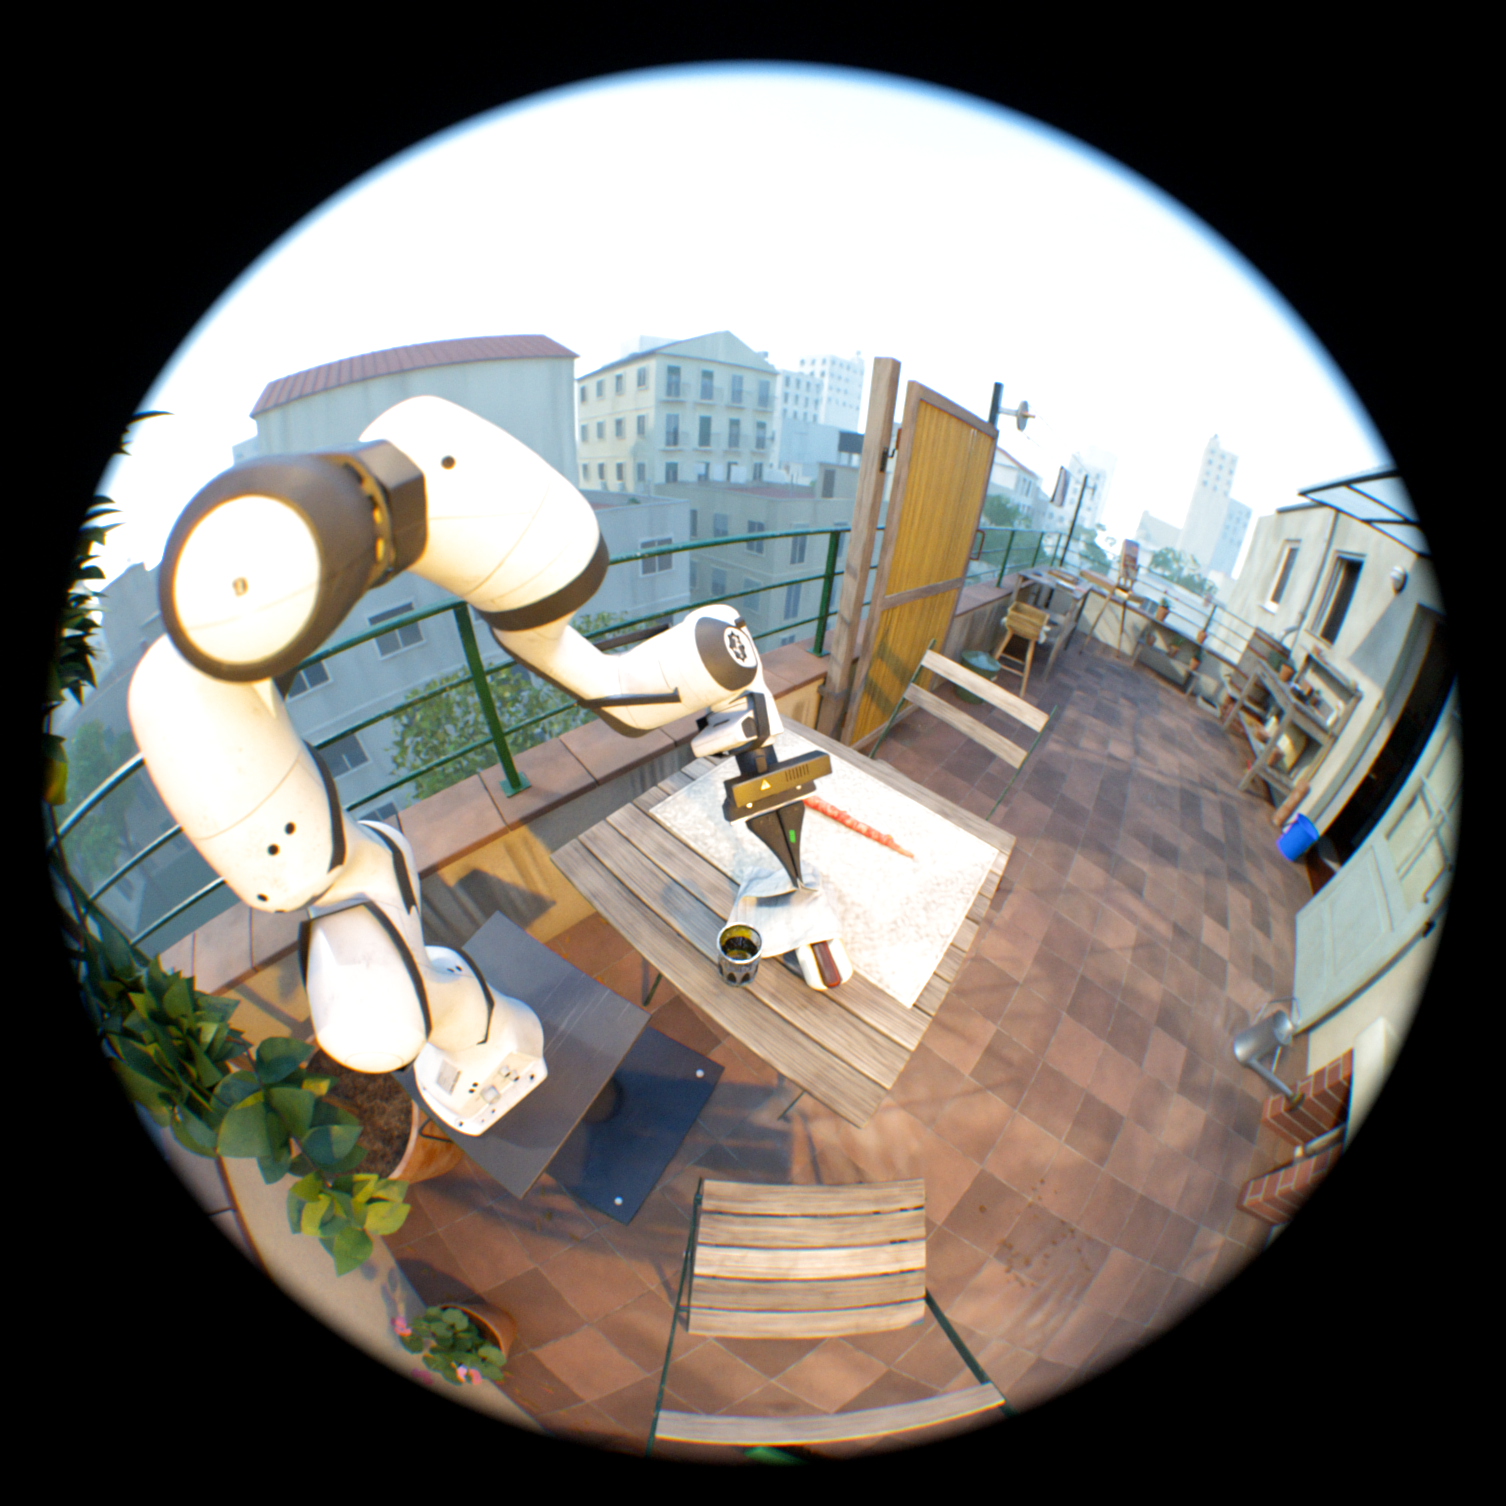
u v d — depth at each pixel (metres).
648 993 1.163
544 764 1.089
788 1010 0.503
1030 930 1.361
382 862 0.291
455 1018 0.345
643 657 0.440
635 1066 0.981
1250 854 1.617
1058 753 2.246
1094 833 1.751
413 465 0.149
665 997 1.159
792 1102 0.881
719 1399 0.263
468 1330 0.252
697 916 0.603
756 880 0.647
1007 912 1.425
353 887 0.267
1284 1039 0.618
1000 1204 0.668
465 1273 0.439
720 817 0.749
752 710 0.500
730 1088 0.967
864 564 1.285
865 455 1.074
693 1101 0.923
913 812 0.784
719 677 0.428
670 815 0.745
